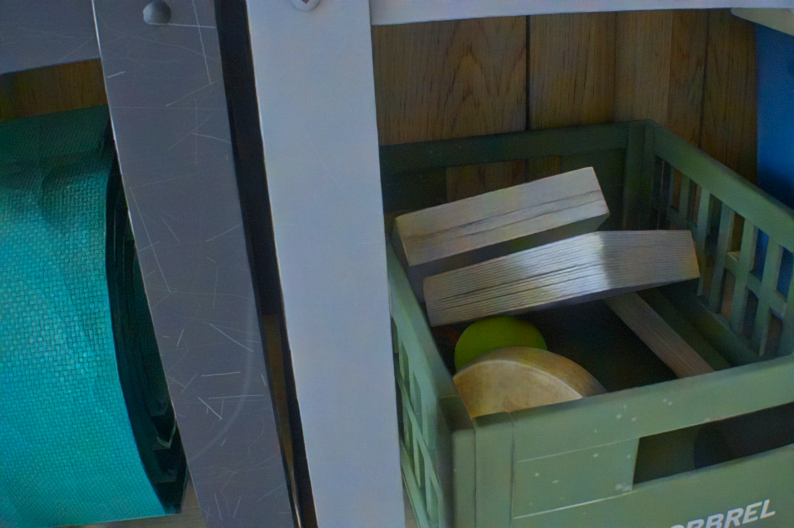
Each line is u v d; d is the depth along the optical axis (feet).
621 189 2.521
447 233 1.927
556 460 1.229
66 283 1.256
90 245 1.287
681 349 2.009
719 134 2.796
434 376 1.287
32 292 1.246
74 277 1.259
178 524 1.752
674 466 1.776
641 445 1.852
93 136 1.353
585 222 1.992
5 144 1.349
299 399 1.010
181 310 0.925
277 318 2.566
